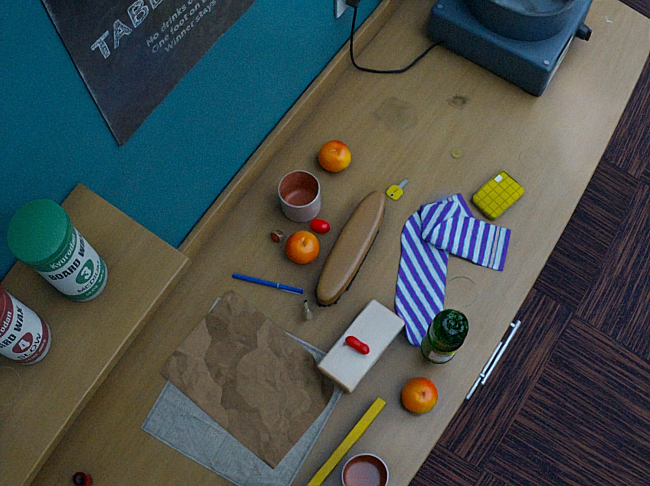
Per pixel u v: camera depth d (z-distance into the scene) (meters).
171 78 0.978
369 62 1.544
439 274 1.346
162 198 1.166
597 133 1.459
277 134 1.400
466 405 2.128
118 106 0.901
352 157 1.453
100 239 0.877
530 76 1.446
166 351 1.310
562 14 1.361
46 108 0.774
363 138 1.469
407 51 1.553
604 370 2.146
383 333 1.269
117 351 0.821
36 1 0.654
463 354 1.288
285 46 1.252
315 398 1.265
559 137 1.457
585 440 2.061
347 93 1.514
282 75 1.313
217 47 1.047
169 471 1.222
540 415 2.103
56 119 0.803
